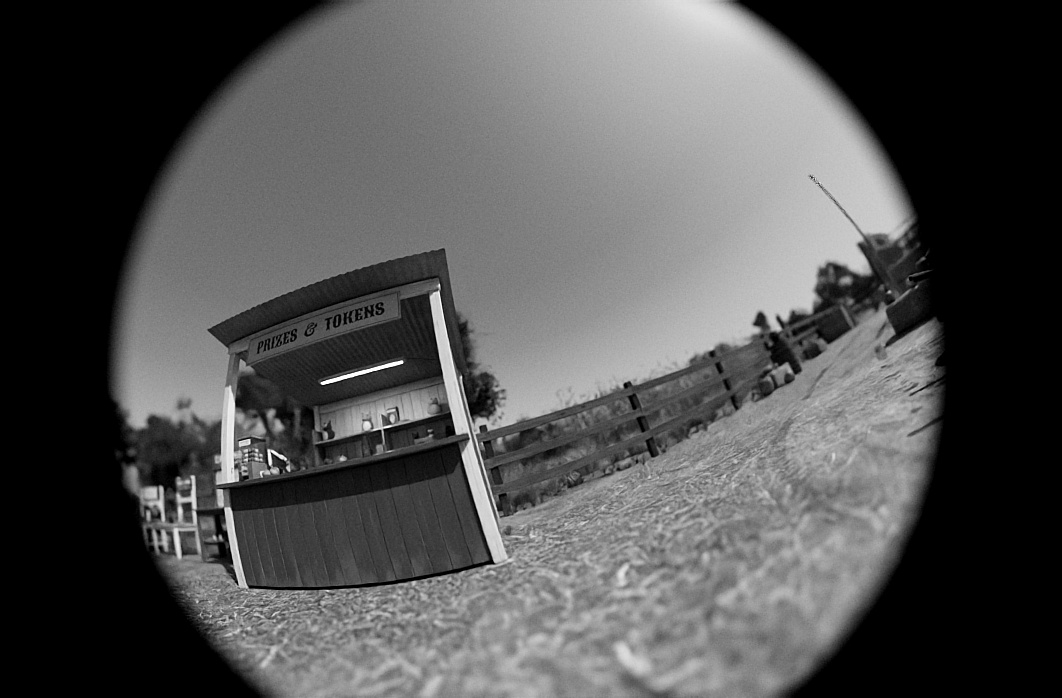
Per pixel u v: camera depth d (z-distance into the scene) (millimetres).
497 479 3389
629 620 545
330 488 1475
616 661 393
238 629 427
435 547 1453
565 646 515
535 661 473
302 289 1732
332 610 868
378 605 972
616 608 633
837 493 482
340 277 1832
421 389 3619
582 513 2142
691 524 1017
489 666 477
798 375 3773
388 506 1510
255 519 1225
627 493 2241
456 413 1811
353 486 1516
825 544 349
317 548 1280
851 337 3452
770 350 4695
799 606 250
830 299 41870
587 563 1084
